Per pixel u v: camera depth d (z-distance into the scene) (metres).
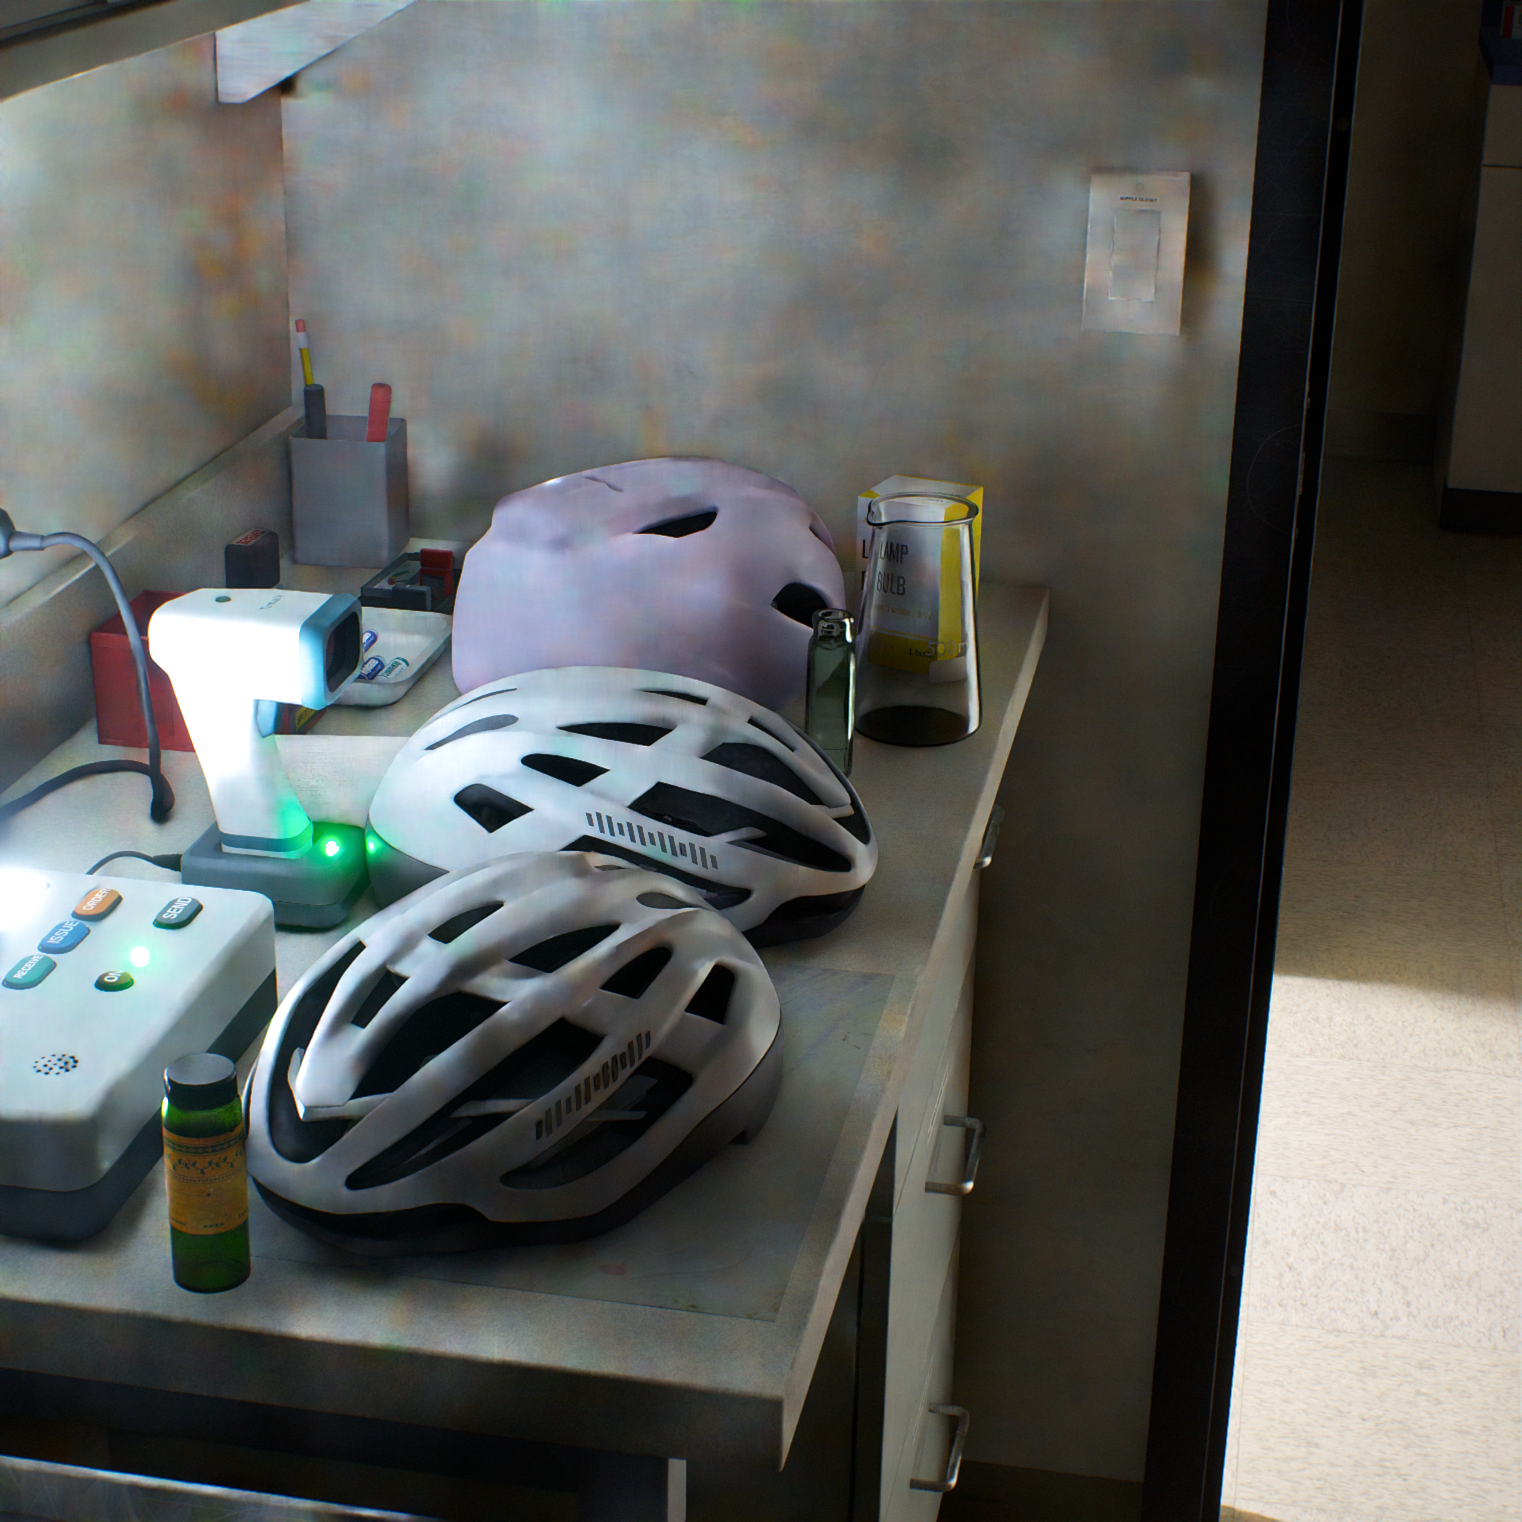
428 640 1.994
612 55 2.086
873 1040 1.447
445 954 1.242
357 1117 1.215
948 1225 2.241
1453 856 3.992
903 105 2.059
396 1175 1.208
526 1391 1.173
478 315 2.177
